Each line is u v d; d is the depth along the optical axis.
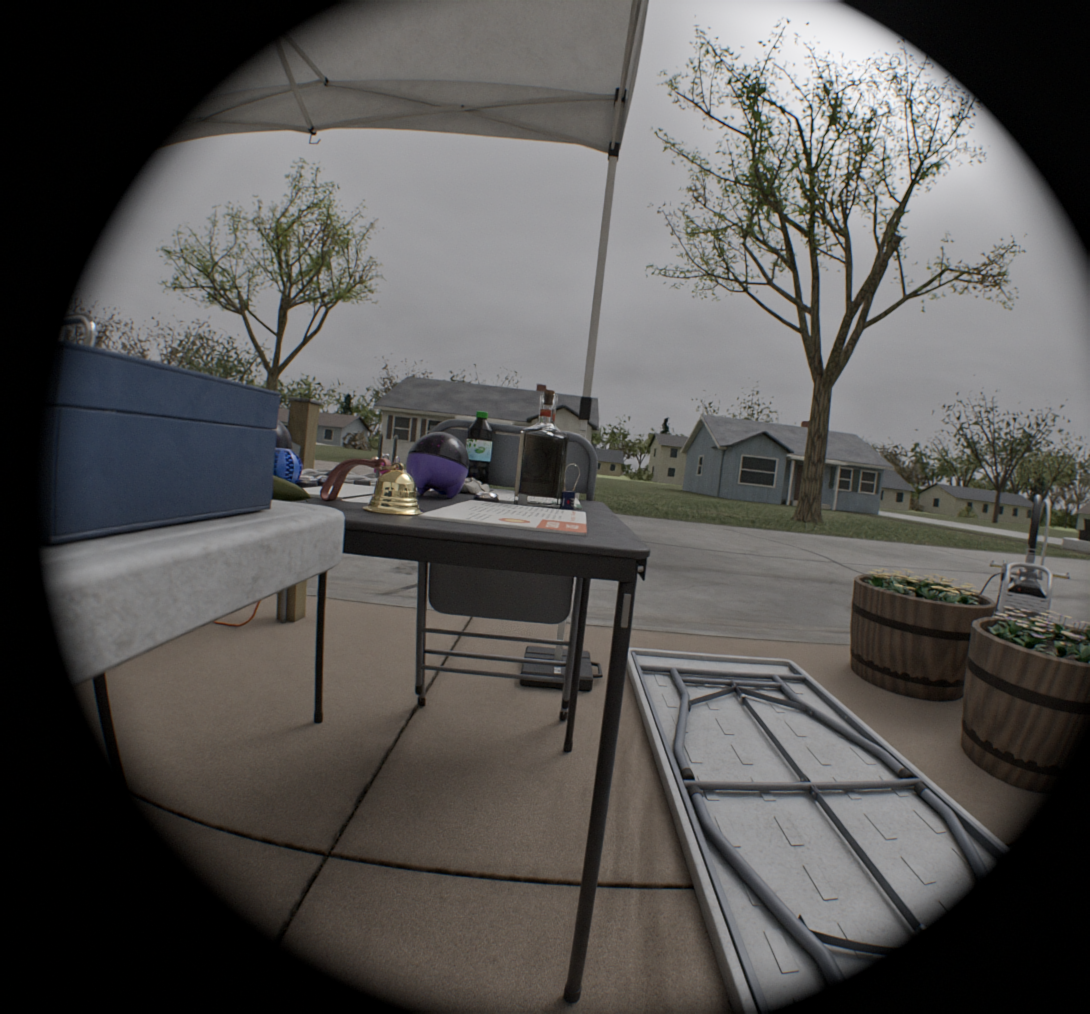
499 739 1.326
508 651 1.973
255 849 0.784
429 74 1.668
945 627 1.759
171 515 0.237
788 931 0.726
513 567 0.542
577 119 1.724
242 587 0.250
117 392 0.192
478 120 1.711
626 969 0.664
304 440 1.929
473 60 1.622
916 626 1.808
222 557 0.231
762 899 0.788
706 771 1.232
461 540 0.534
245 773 0.997
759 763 1.286
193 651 1.535
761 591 3.636
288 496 0.590
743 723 1.516
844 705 1.743
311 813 0.921
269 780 0.994
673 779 1.151
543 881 0.849
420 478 0.855
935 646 1.777
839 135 10.395
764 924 0.745
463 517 0.625
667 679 1.813
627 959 0.685
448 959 0.645
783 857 0.921
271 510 0.342
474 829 0.962
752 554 5.584
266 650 1.658
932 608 1.776
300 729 1.220
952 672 1.776
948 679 1.783
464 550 0.538
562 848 0.937
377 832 0.906
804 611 3.144
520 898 0.796
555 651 1.791
